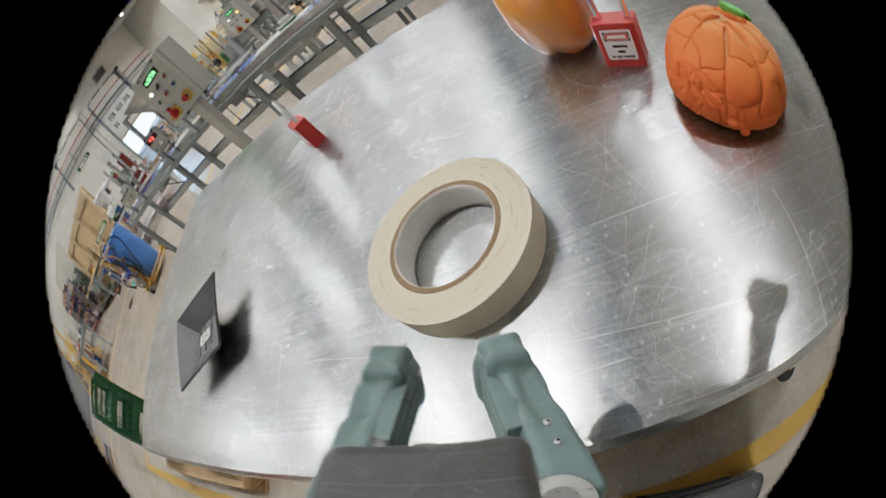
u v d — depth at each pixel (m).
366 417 0.110
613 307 0.201
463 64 0.412
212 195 0.736
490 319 0.234
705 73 0.179
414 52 0.503
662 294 0.188
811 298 0.128
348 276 0.335
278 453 0.278
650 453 0.780
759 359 0.138
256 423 0.311
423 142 0.373
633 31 0.243
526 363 0.121
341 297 0.326
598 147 0.258
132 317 4.246
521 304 0.234
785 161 0.167
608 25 0.251
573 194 0.251
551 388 0.198
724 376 0.147
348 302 0.319
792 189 0.158
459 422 0.216
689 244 0.191
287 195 0.488
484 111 0.346
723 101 0.182
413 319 0.239
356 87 0.547
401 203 0.301
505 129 0.319
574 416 0.183
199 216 0.729
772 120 0.169
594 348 0.196
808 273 0.135
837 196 0.127
